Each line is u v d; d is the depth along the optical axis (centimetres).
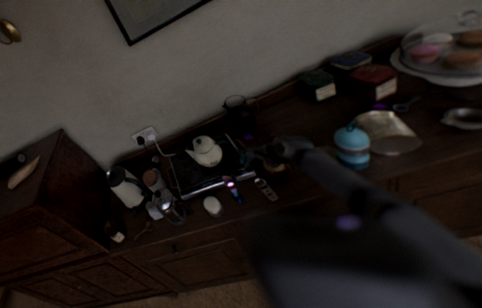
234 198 78.8
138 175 118.2
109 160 130.9
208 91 102.7
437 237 27.1
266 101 100.6
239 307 113.1
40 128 116.8
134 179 92.9
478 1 79.7
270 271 17.9
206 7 81.7
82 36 88.4
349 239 18.3
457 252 25.7
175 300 131.1
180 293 132.2
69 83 100.9
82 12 83.1
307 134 81.9
